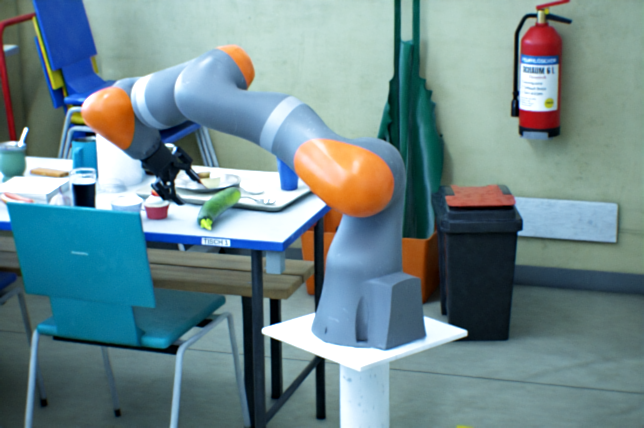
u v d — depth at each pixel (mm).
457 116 5702
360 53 5750
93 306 3906
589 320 5388
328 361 5019
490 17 5570
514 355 5055
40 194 4156
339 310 3320
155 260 4618
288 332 3405
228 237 3812
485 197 5120
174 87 3508
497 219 5050
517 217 5078
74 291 3901
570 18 5486
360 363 3211
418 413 4582
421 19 5648
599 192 5618
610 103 5522
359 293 3302
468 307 5147
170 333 3950
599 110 5540
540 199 5672
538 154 5648
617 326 5323
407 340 3320
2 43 5580
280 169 4243
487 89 5642
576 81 5538
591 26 5471
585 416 4547
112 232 3764
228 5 5856
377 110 5788
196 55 5947
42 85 6178
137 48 6013
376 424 3425
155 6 5945
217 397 4723
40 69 6162
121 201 3991
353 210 3228
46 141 6238
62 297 3926
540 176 5667
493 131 5676
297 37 5807
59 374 4929
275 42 5838
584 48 5499
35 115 6222
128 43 6019
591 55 5498
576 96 5552
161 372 4937
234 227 3902
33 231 3849
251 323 4395
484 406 4630
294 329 3424
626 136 5535
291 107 3334
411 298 3303
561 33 5509
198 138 5934
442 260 5403
